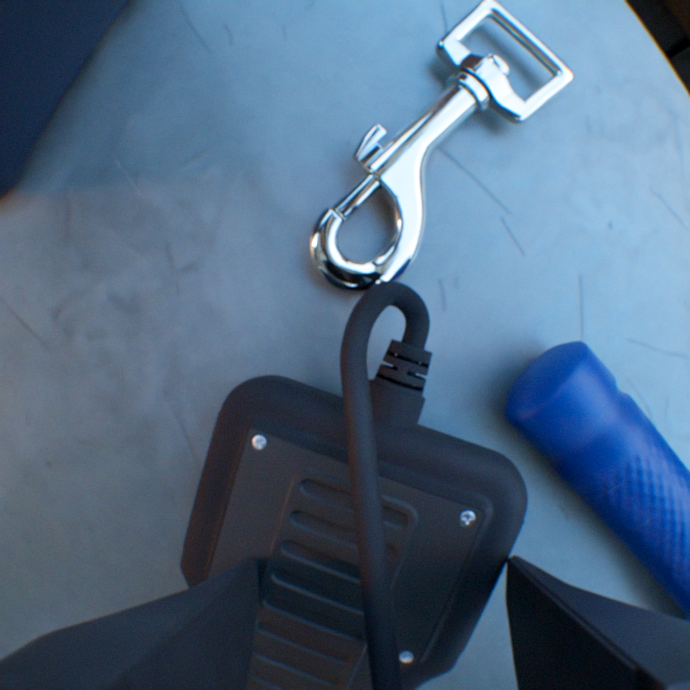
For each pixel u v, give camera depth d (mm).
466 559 125
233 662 107
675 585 144
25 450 153
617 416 136
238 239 153
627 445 134
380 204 155
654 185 160
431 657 131
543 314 161
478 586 129
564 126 157
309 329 157
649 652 65
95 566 158
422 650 128
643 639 70
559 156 157
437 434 136
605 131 158
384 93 152
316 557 131
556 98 156
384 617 104
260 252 154
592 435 135
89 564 158
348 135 153
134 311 153
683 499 137
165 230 151
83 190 148
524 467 165
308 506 130
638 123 158
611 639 73
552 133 157
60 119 145
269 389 136
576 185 159
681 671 57
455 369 161
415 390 135
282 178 152
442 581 127
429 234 157
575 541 168
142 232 151
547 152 157
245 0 146
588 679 75
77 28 123
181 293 153
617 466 135
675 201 161
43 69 121
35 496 155
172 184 150
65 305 151
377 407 134
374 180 145
